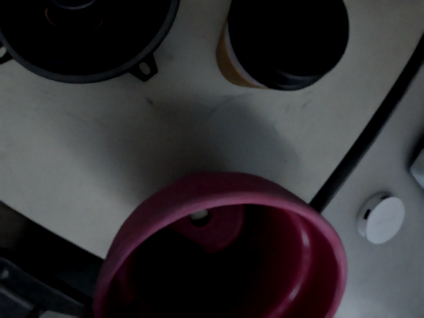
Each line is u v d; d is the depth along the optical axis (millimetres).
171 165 218
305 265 158
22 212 201
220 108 214
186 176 203
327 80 227
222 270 216
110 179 210
